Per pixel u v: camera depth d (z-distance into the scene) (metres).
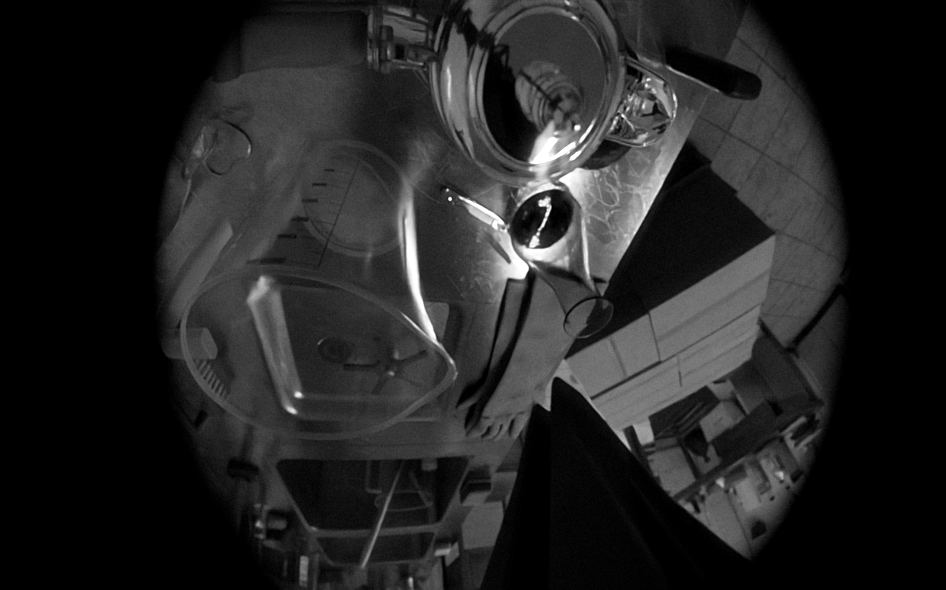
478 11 0.076
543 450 0.094
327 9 0.124
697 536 0.069
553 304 0.411
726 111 1.168
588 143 0.104
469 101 0.087
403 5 0.203
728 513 3.351
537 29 0.077
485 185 0.309
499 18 0.076
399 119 0.257
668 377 1.353
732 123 1.206
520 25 0.076
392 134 0.263
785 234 1.723
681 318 1.088
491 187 0.312
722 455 1.662
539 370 0.492
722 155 1.296
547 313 0.415
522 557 0.065
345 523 0.938
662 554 0.055
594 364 1.167
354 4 0.140
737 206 1.041
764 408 1.470
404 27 0.097
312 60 0.082
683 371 1.354
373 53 0.097
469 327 0.432
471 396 0.517
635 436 2.674
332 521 0.929
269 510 0.710
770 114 1.204
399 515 1.009
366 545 0.758
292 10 0.106
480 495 0.785
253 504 0.693
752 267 0.999
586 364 1.155
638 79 0.116
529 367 0.480
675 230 1.128
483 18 0.077
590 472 0.057
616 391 1.316
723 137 1.240
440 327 0.465
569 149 0.099
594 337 1.096
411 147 0.273
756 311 1.182
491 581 0.065
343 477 1.032
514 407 0.537
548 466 0.090
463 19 0.077
